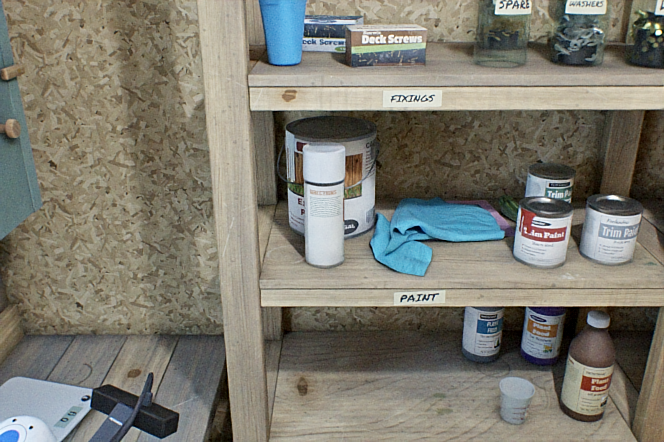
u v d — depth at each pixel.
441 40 1.230
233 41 0.865
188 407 1.253
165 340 1.472
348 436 1.163
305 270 1.045
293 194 1.162
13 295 1.457
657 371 1.082
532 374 1.334
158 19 1.215
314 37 1.099
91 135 1.306
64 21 1.217
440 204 1.286
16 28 1.222
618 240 1.040
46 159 1.327
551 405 1.242
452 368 1.354
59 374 1.353
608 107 0.904
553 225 1.018
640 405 1.139
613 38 1.228
